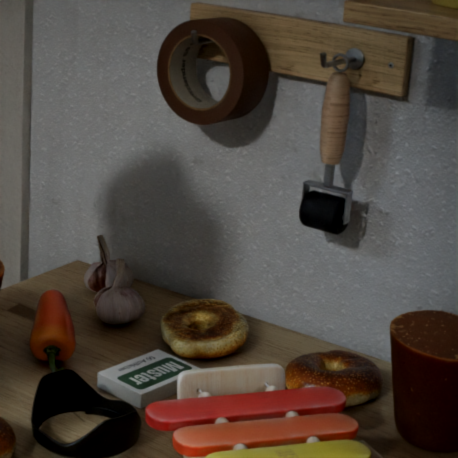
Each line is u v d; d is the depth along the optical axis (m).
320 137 1.105
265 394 0.961
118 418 0.945
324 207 1.116
